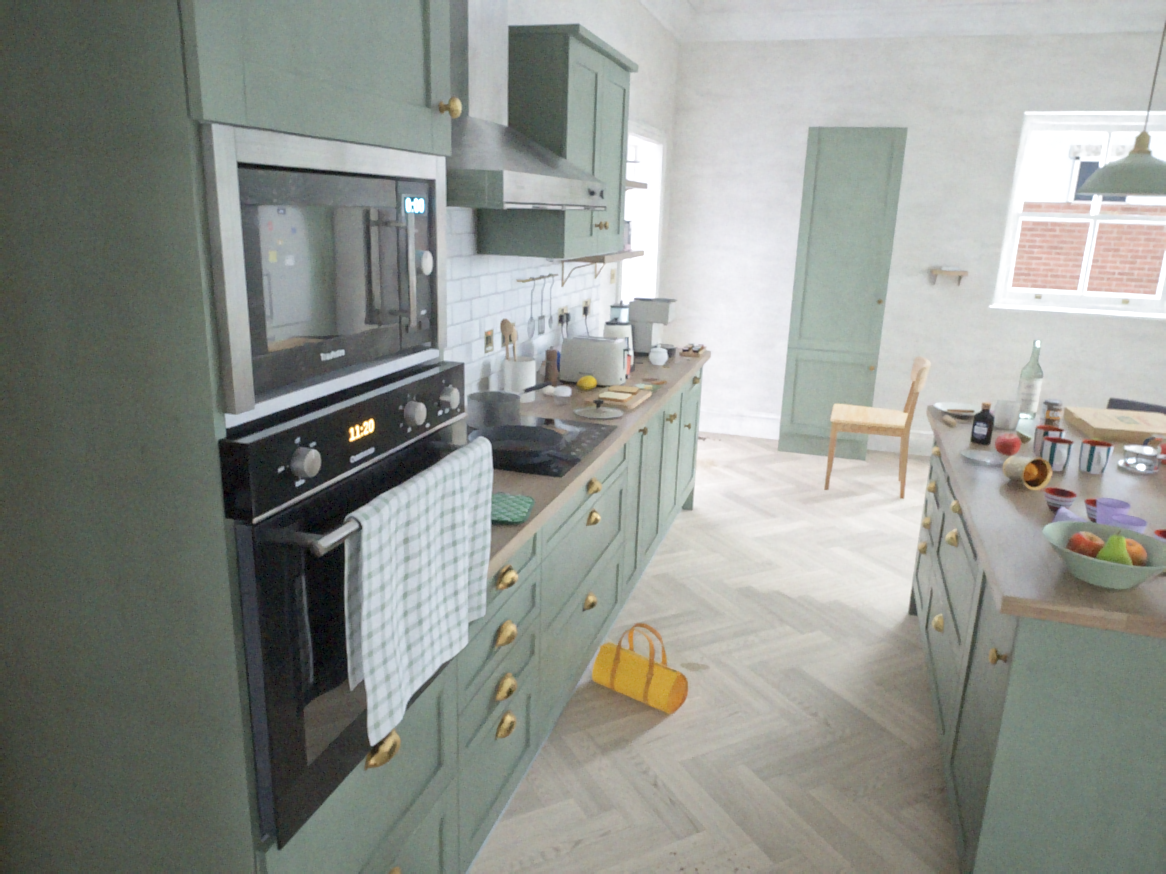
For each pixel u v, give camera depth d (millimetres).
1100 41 5022
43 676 1190
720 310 6090
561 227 2857
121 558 1087
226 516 1020
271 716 1084
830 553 4130
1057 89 5146
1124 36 4981
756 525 4466
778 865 2141
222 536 1027
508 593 1956
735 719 2751
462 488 1419
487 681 1887
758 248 5904
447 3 1373
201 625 1074
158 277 959
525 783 2412
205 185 932
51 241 993
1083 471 2480
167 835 1195
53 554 1123
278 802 1120
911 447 5911
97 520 1083
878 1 5060
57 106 943
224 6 904
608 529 2856
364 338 1268
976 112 5304
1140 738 1634
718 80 5710
